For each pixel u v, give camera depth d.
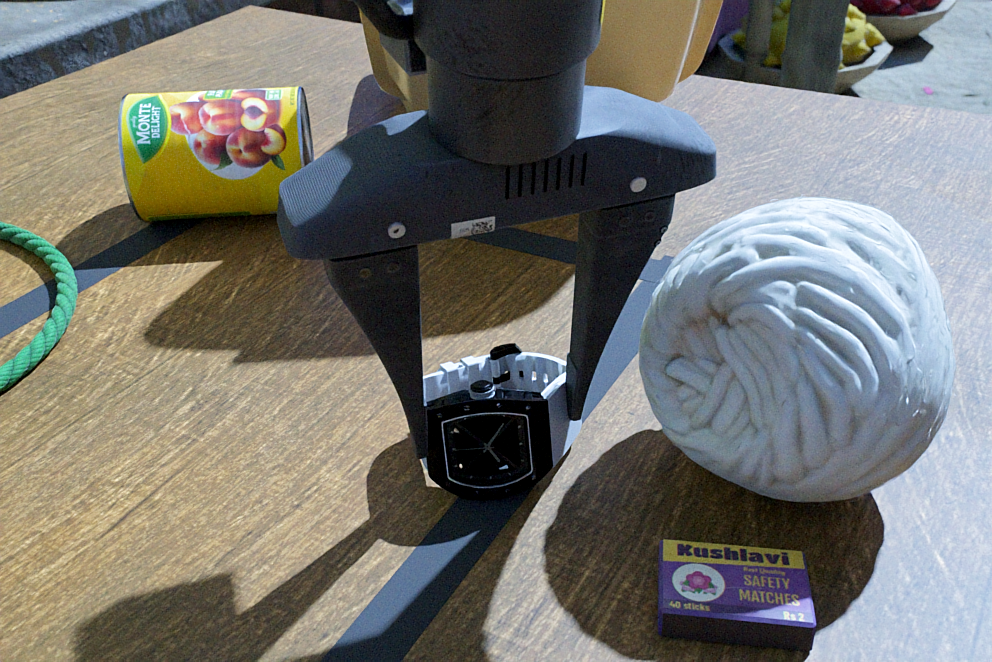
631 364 0.527
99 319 0.575
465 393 0.435
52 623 0.398
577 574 0.410
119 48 1.031
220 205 0.644
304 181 0.344
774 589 0.383
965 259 0.607
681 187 0.369
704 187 0.695
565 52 0.306
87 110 0.832
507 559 0.417
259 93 0.642
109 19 1.016
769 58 3.021
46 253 0.619
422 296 0.587
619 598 0.399
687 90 0.844
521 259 0.620
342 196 0.332
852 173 0.707
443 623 0.391
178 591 0.409
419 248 0.634
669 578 0.388
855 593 0.400
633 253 0.393
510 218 0.352
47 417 0.503
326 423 0.493
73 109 0.834
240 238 0.650
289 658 0.380
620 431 0.483
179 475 0.465
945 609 0.394
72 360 0.542
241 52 0.946
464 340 0.549
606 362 0.529
